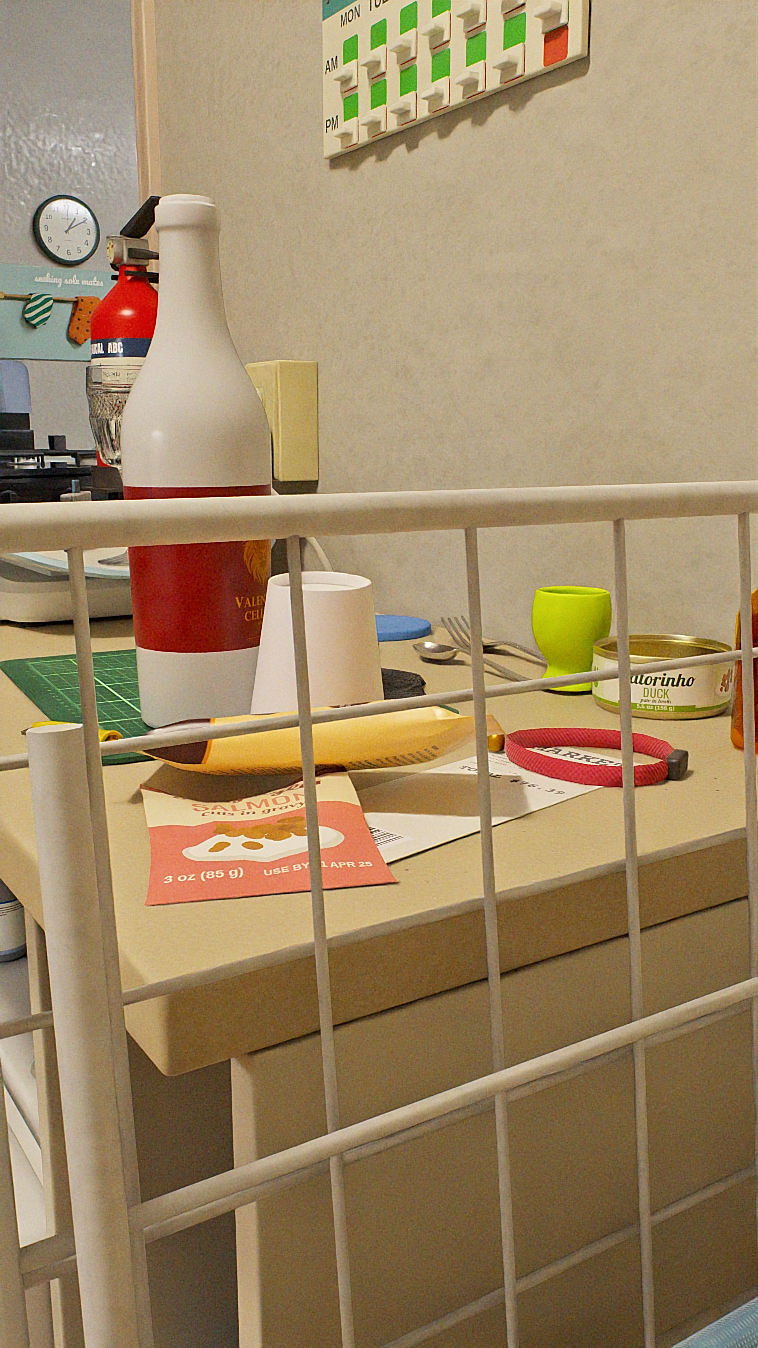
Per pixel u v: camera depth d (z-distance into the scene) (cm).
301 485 122.0
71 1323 64.5
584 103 81.0
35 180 427.2
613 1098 46.9
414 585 105.9
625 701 42.3
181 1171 66.7
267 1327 39.2
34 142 424.7
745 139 70.0
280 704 58.0
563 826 49.1
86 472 251.7
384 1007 39.6
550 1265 43.6
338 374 113.1
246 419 60.2
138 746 33.4
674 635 74.1
